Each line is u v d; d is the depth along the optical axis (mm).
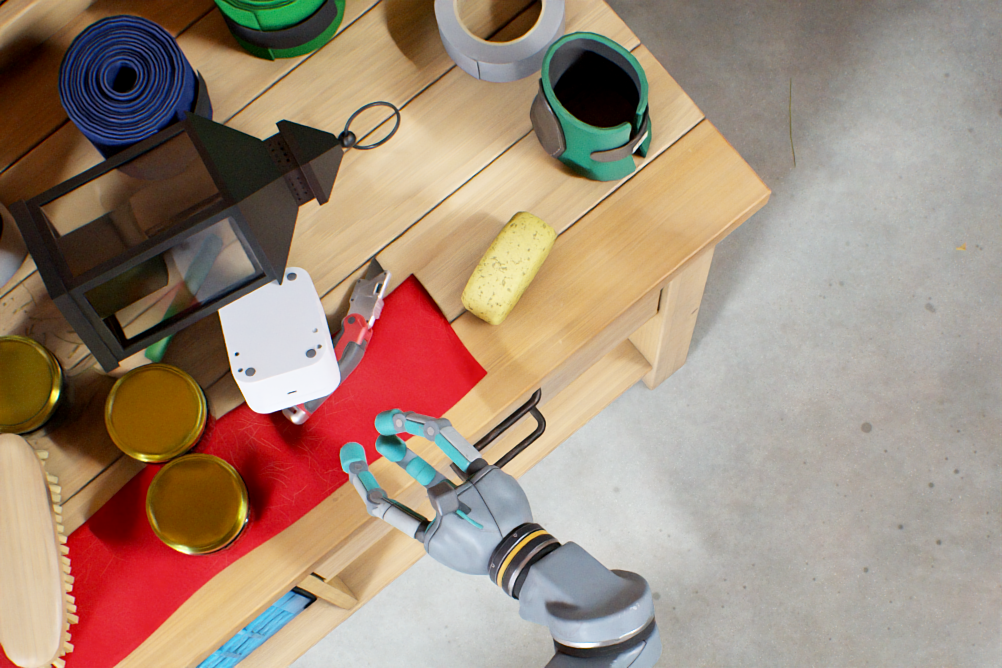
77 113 1607
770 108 2638
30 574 1603
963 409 2577
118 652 1659
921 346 2590
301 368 1600
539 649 2534
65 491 1680
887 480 2564
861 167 2625
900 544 2552
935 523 2555
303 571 1671
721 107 2638
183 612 1664
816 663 2530
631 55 1603
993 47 2649
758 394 2581
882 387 2582
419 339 1697
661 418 2577
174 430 1628
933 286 2601
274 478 1680
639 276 1704
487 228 1711
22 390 1634
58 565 1619
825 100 2639
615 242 1709
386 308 1701
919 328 2593
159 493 1620
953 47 2649
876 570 2547
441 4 1691
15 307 1703
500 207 1714
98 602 1665
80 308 1561
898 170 2624
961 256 2607
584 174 1708
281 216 1617
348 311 1691
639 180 1717
